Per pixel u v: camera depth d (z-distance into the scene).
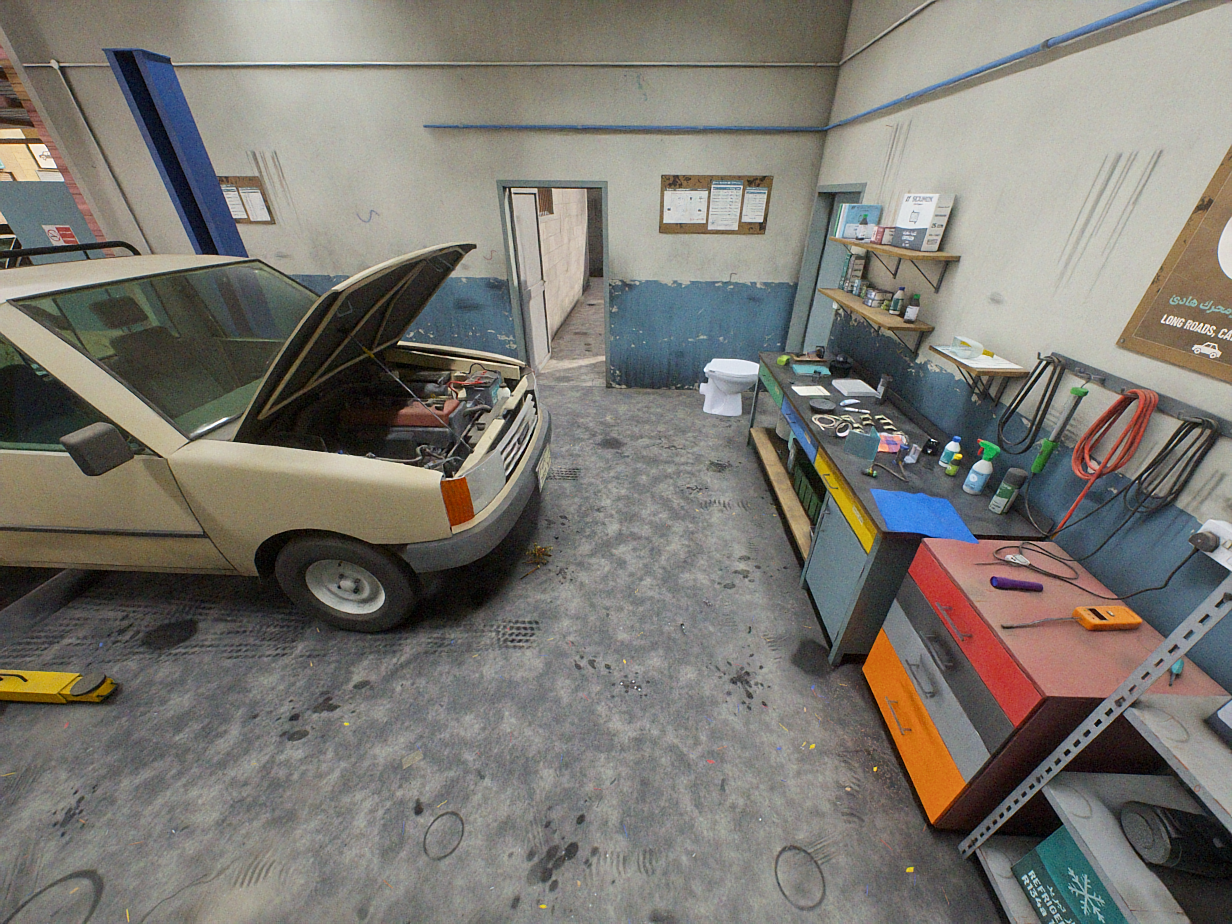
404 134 4.072
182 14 3.696
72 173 4.340
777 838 1.594
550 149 4.088
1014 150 1.897
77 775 1.741
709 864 1.530
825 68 3.716
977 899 1.458
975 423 2.081
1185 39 1.292
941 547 1.631
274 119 4.051
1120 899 1.046
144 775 1.744
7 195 4.565
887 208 2.903
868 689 2.082
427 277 2.538
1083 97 1.597
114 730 1.888
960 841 1.590
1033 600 1.418
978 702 1.375
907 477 2.038
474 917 1.412
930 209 2.263
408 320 2.901
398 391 2.711
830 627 2.203
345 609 2.254
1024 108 1.851
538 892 1.464
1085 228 1.578
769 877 1.502
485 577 2.669
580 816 1.645
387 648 2.246
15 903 1.423
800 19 3.566
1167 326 1.314
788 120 3.907
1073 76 1.637
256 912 1.415
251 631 2.324
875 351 3.007
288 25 3.708
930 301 2.437
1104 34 1.527
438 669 2.150
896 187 2.803
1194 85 1.268
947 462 2.102
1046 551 1.610
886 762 1.813
